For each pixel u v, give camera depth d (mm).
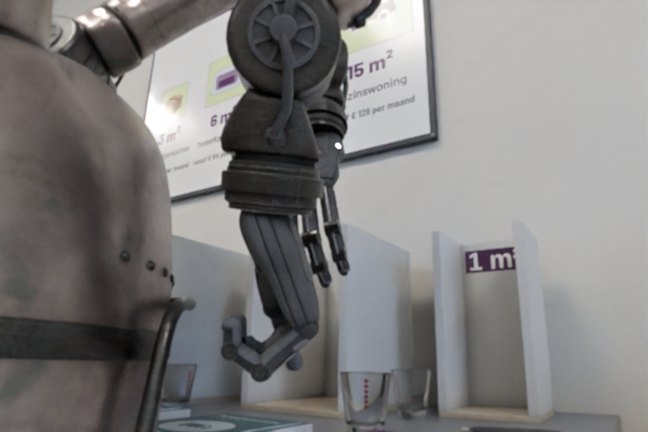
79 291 263
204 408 659
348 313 616
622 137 719
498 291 706
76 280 263
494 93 855
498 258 717
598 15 783
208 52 1354
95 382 266
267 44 268
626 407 633
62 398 246
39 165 258
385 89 974
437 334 640
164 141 1365
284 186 277
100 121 303
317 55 272
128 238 305
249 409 660
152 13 608
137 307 307
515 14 869
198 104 1318
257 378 296
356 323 629
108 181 296
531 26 846
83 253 269
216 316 778
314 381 805
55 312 249
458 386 656
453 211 844
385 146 940
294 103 278
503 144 823
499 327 692
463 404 663
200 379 731
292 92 264
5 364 226
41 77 267
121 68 630
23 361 232
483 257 730
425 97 916
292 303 289
